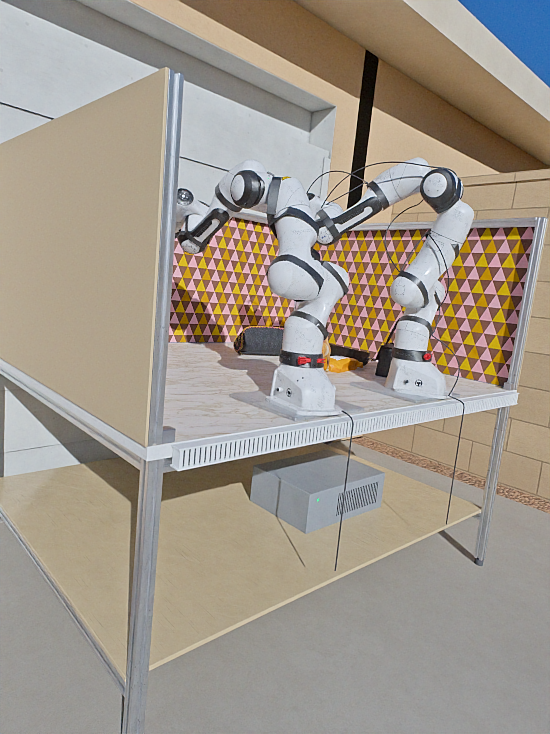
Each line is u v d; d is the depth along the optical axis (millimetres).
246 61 2544
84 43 2199
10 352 1581
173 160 895
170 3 2227
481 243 2125
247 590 1412
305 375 1322
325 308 1358
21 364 1504
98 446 2428
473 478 3198
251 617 1305
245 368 1921
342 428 1295
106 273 1056
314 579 1496
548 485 2943
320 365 1358
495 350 2095
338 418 1321
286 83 2763
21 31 1877
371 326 2553
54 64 1967
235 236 2567
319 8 2724
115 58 2297
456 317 2216
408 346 1699
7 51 1857
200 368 1830
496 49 3294
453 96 3711
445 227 1594
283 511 1839
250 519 1828
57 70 1977
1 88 1863
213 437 1062
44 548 1528
